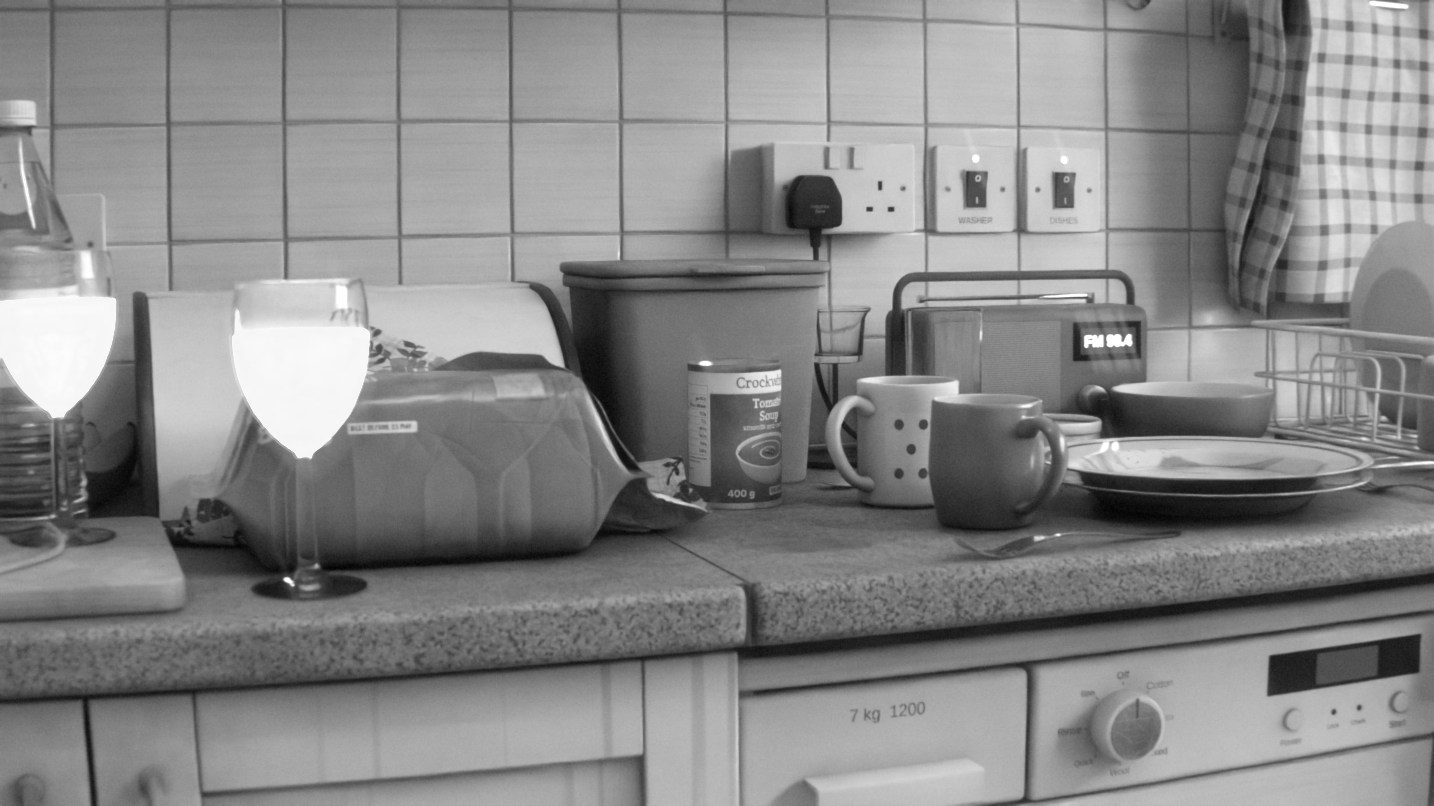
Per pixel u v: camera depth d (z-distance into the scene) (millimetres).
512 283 1551
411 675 1065
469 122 1631
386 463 1149
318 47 1577
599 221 1677
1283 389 1949
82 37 1505
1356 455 1403
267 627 1014
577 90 1660
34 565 1057
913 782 1186
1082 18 1830
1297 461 1438
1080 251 1849
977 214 1796
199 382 1324
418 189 1618
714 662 1125
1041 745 1247
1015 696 1237
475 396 1169
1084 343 1675
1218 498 1286
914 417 1388
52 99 1503
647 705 1112
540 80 1647
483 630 1055
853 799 1173
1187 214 1890
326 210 1591
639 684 1109
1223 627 1294
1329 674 1328
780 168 1696
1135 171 1864
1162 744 1282
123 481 1438
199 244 1556
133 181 1532
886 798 1181
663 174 1694
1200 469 1471
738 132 1715
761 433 1404
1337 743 1338
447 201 1628
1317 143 1857
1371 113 1888
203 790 1024
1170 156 1877
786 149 1697
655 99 1685
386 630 1036
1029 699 1247
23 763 986
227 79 1552
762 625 1116
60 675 974
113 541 1145
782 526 1325
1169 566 1211
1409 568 1285
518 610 1063
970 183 1786
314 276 1593
